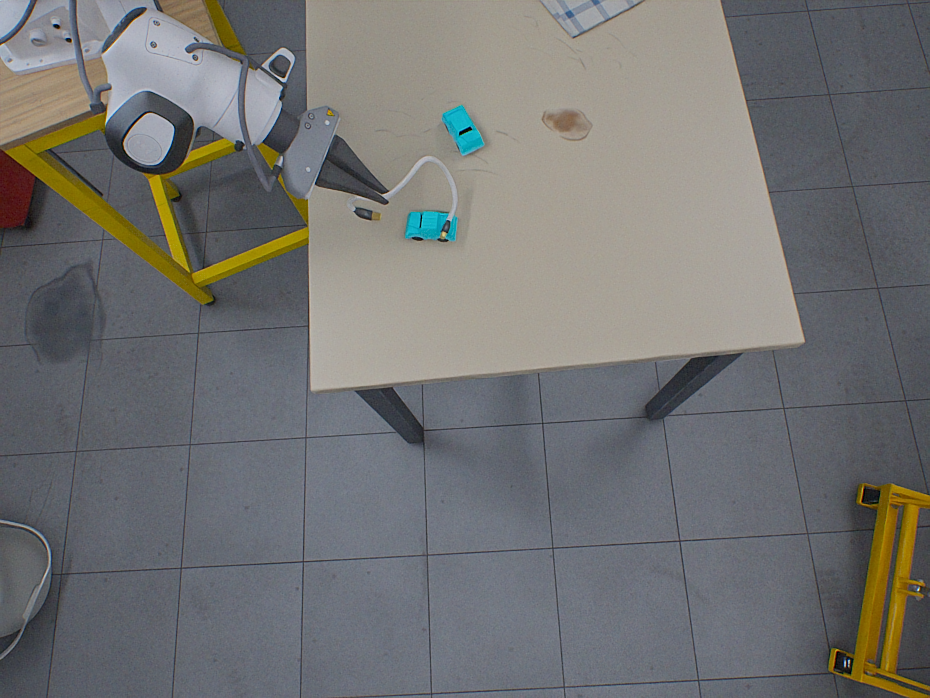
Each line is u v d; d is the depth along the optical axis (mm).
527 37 1082
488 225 985
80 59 749
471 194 1002
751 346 912
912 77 1876
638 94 1039
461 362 926
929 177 1782
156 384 1717
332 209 1006
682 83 1041
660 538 1546
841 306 1688
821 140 1831
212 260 1814
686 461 1594
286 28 2034
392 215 998
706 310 930
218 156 1779
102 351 1752
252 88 764
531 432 1633
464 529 1573
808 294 1702
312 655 1508
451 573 1546
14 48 1060
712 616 1491
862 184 1785
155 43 702
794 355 1657
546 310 942
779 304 928
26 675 1525
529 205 992
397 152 1030
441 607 1525
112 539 1607
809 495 1557
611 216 980
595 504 1575
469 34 1089
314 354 940
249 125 774
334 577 1556
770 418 1614
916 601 1479
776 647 1466
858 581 1497
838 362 1646
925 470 1561
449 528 1576
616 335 926
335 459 1637
